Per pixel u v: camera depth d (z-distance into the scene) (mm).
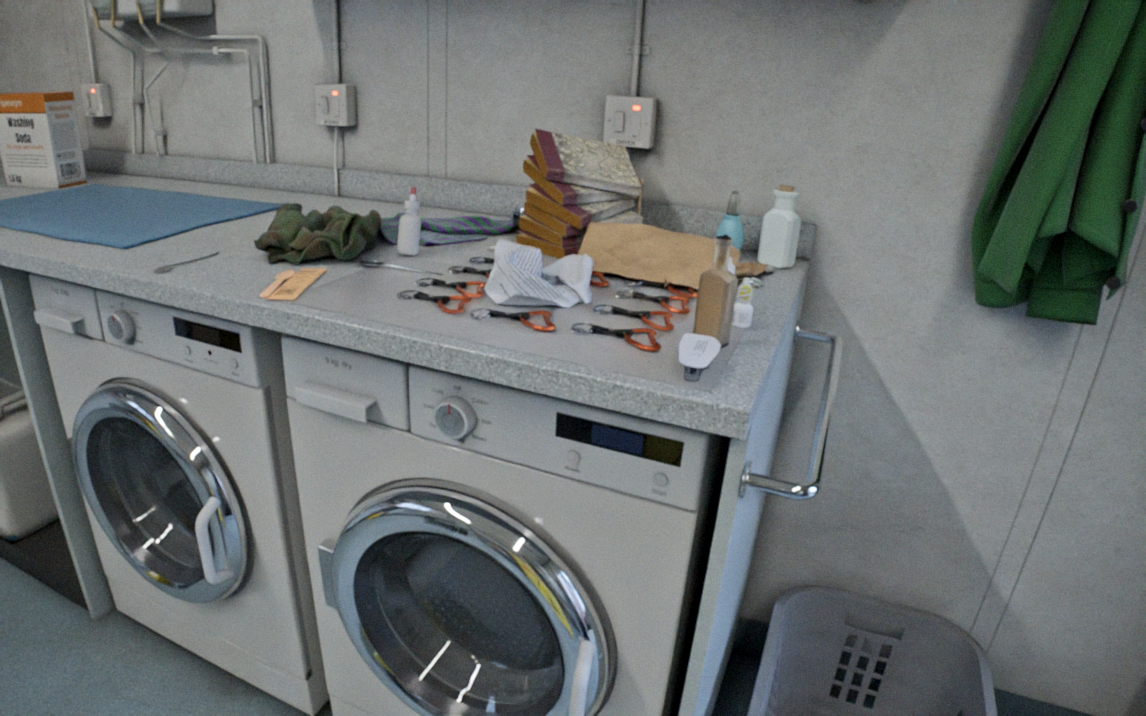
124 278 959
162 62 1664
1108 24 778
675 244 1031
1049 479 1139
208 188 1628
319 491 1048
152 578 1293
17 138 1598
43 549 1669
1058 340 1065
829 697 1369
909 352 1174
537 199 1102
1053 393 1093
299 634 1223
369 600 1051
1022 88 889
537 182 1111
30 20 1829
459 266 1027
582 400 707
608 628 911
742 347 783
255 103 1551
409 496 923
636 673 908
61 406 1316
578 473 831
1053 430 1112
